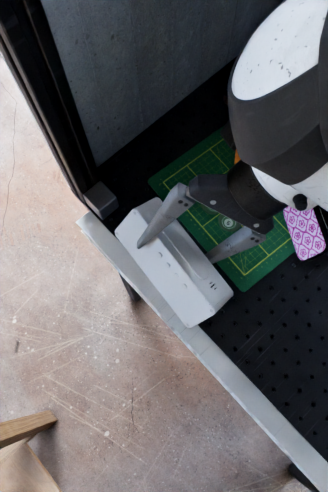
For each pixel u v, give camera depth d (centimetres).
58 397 140.2
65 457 134.3
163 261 45.7
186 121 69.5
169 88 65.1
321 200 21.5
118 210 64.6
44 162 169.3
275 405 55.1
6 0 30.7
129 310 149.2
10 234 159.5
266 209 35.7
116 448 134.9
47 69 39.3
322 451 53.2
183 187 39.0
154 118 68.7
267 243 62.1
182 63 62.4
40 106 41.6
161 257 45.6
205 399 139.2
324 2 16.5
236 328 58.4
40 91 40.0
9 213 162.4
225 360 57.4
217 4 57.6
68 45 43.6
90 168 57.7
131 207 64.7
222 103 70.5
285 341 57.7
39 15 33.7
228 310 59.3
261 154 19.1
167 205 39.4
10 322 148.7
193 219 63.6
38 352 145.1
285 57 17.0
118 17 45.8
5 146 172.0
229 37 66.8
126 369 142.7
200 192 37.2
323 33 15.5
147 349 144.7
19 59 35.5
